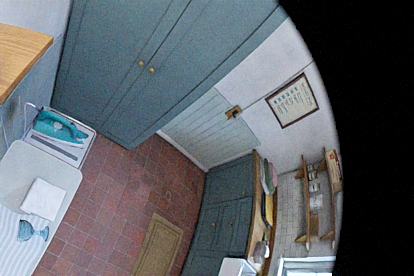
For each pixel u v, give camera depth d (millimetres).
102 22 725
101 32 794
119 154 1828
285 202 642
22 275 778
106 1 581
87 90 1343
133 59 852
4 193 843
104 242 1668
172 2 377
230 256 1020
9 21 445
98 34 819
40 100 1360
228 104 898
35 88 1085
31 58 356
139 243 1666
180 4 359
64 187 852
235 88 733
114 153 1829
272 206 772
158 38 616
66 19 811
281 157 657
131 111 1277
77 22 797
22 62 353
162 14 476
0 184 850
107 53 920
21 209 831
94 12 684
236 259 866
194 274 1325
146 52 746
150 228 1685
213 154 1492
